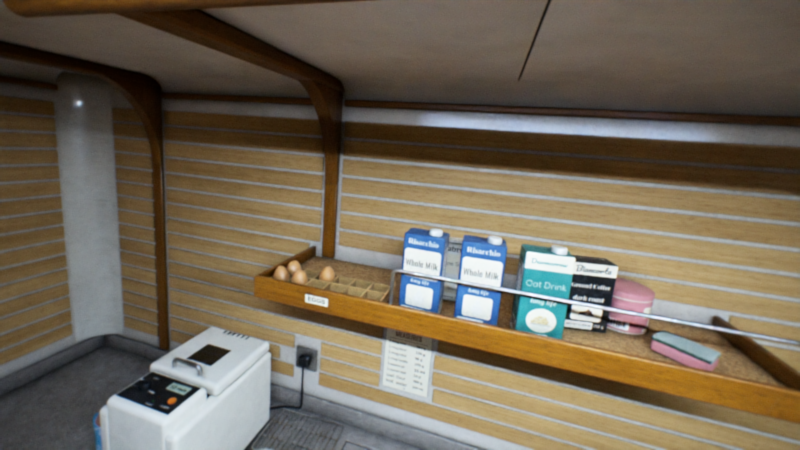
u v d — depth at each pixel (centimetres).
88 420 109.5
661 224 82.1
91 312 140.8
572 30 47.1
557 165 87.0
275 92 107.9
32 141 117.1
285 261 94.9
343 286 84.1
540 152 88.2
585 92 81.3
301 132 107.2
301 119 106.6
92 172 133.3
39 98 117.9
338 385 115.8
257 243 117.9
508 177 90.9
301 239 112.9
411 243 73.5
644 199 82.4
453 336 70.3
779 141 74.0
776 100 71.9
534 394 96.6
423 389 106.5
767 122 72.9
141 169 129.7
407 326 73.0
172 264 131.0
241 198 117.8
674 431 87.6
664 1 36.9
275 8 47.5
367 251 106.4
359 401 114.7
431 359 104.9
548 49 56.1
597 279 73.8
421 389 106.7
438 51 62.1
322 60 75.8
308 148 107.2
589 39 50.1
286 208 112.5
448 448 105.7
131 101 114.9
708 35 45.2
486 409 101.4
